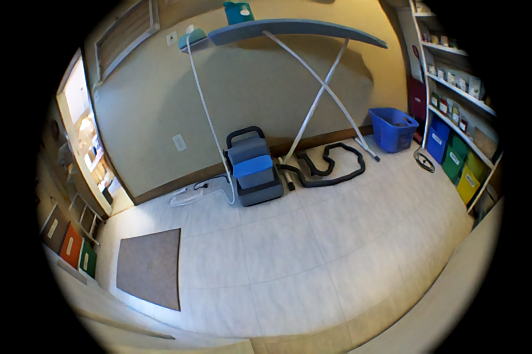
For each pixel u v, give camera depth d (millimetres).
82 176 600
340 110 978
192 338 211
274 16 469
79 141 1473
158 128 798
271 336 355
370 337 206
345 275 492
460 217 276
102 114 476
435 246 339
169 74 597
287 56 695
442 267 213
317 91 871
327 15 437
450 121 331
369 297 376
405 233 505
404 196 647
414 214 546
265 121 956
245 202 821
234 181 1032
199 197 993
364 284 431
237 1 323
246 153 787
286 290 510
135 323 83
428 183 622
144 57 410
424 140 795
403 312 212
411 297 247
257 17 465
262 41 606
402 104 960
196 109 806
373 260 492
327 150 1023
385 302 318
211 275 600
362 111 999
